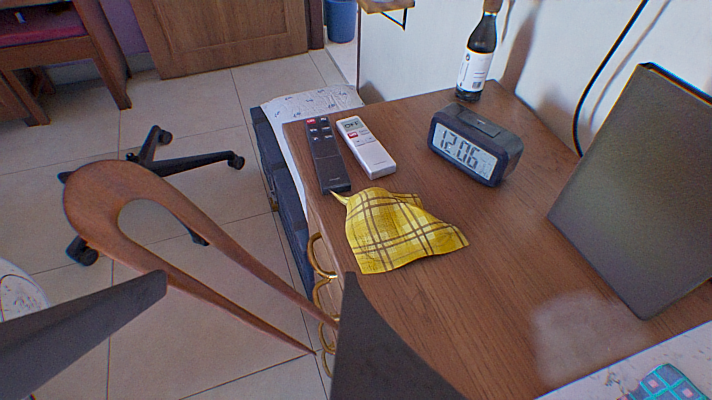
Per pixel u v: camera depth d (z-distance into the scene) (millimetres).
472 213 562
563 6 618
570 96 649
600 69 536
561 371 418
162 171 1542
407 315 459
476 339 441
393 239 522
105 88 2160
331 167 597
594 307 467
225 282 1374
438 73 1027
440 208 568
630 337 443
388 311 462
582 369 420
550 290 482
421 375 65
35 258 1433
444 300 472
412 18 1084
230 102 2082
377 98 1495
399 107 730
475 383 410
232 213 1580
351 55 2417
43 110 1918
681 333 447
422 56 1084
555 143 665
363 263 503
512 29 735
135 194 152
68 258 1434
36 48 1697
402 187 595
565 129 676
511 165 565
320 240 779
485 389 406
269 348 1222
